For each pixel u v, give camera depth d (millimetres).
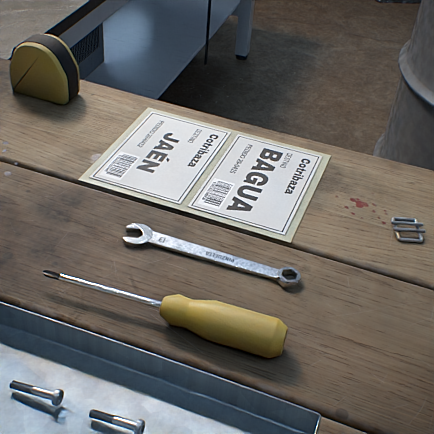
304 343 555
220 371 528
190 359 534
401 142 1702
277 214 682
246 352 543
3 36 1276
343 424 508
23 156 728
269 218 676
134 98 842
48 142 752
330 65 2941
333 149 787
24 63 797
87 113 806
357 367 541
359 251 650
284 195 708
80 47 2103
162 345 542
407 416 510
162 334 551
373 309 592
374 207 706
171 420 489
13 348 528
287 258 634
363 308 592
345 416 506
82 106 817
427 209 711
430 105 1557
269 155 764
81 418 485
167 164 735
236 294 592
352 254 646
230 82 2757
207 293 591
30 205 665
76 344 527
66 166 720
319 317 579
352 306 593
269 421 494
